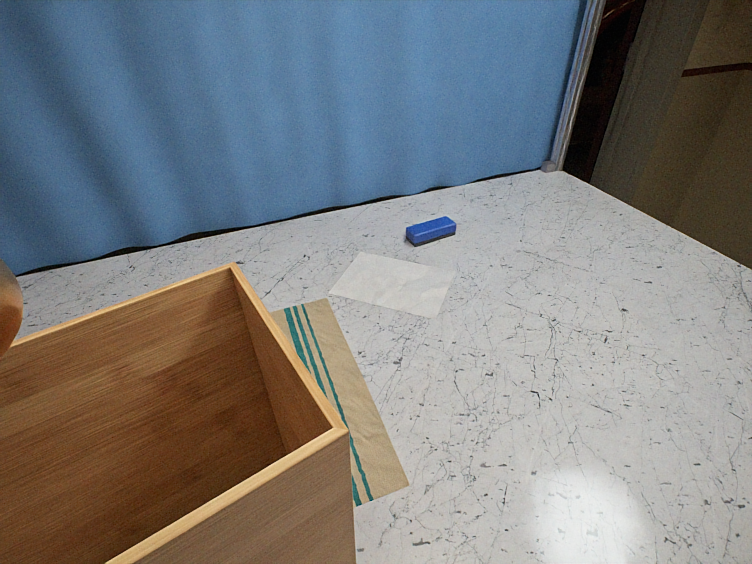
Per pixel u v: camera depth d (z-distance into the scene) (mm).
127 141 766
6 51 631
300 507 208
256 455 422
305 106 853
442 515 436
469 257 828
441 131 1008
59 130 723
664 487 451
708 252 819
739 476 458
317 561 272
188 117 782
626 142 1814
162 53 707
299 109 851
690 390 554
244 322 333
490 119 1038
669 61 1550
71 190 782
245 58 759
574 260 809
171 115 772
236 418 380
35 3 604
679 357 602
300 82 821
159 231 885
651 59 1613
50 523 316
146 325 285
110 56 689
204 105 777
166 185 851
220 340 328
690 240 857
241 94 793
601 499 444
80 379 276
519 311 694
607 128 1886
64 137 732
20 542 307
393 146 981
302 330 670
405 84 892
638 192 1932
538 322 671
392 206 1016
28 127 696
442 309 703
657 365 591
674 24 1498
